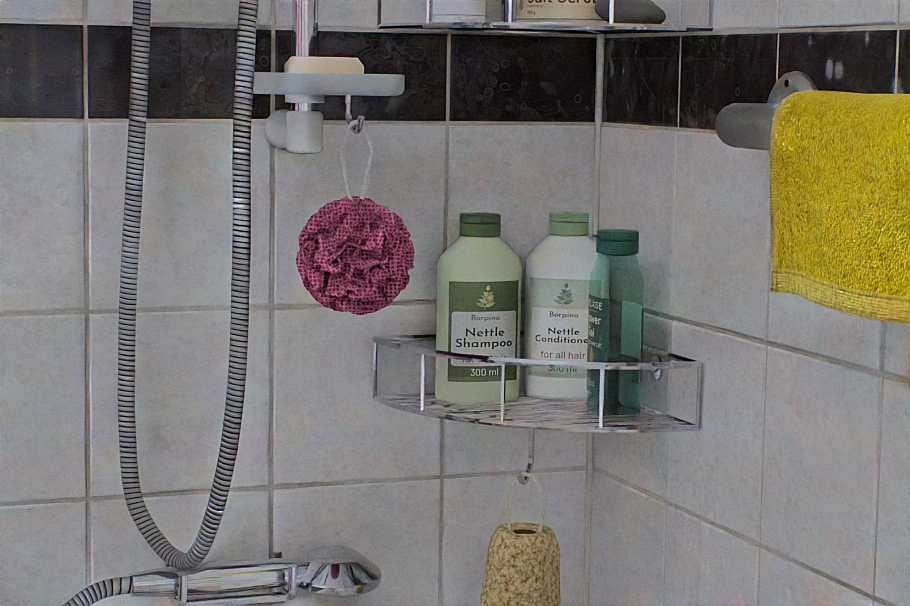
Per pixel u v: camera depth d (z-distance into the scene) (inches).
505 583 58.73
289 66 57.27
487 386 62.76
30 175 59.53
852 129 45.69
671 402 61.65
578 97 65.73
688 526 60.83
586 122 66.02
